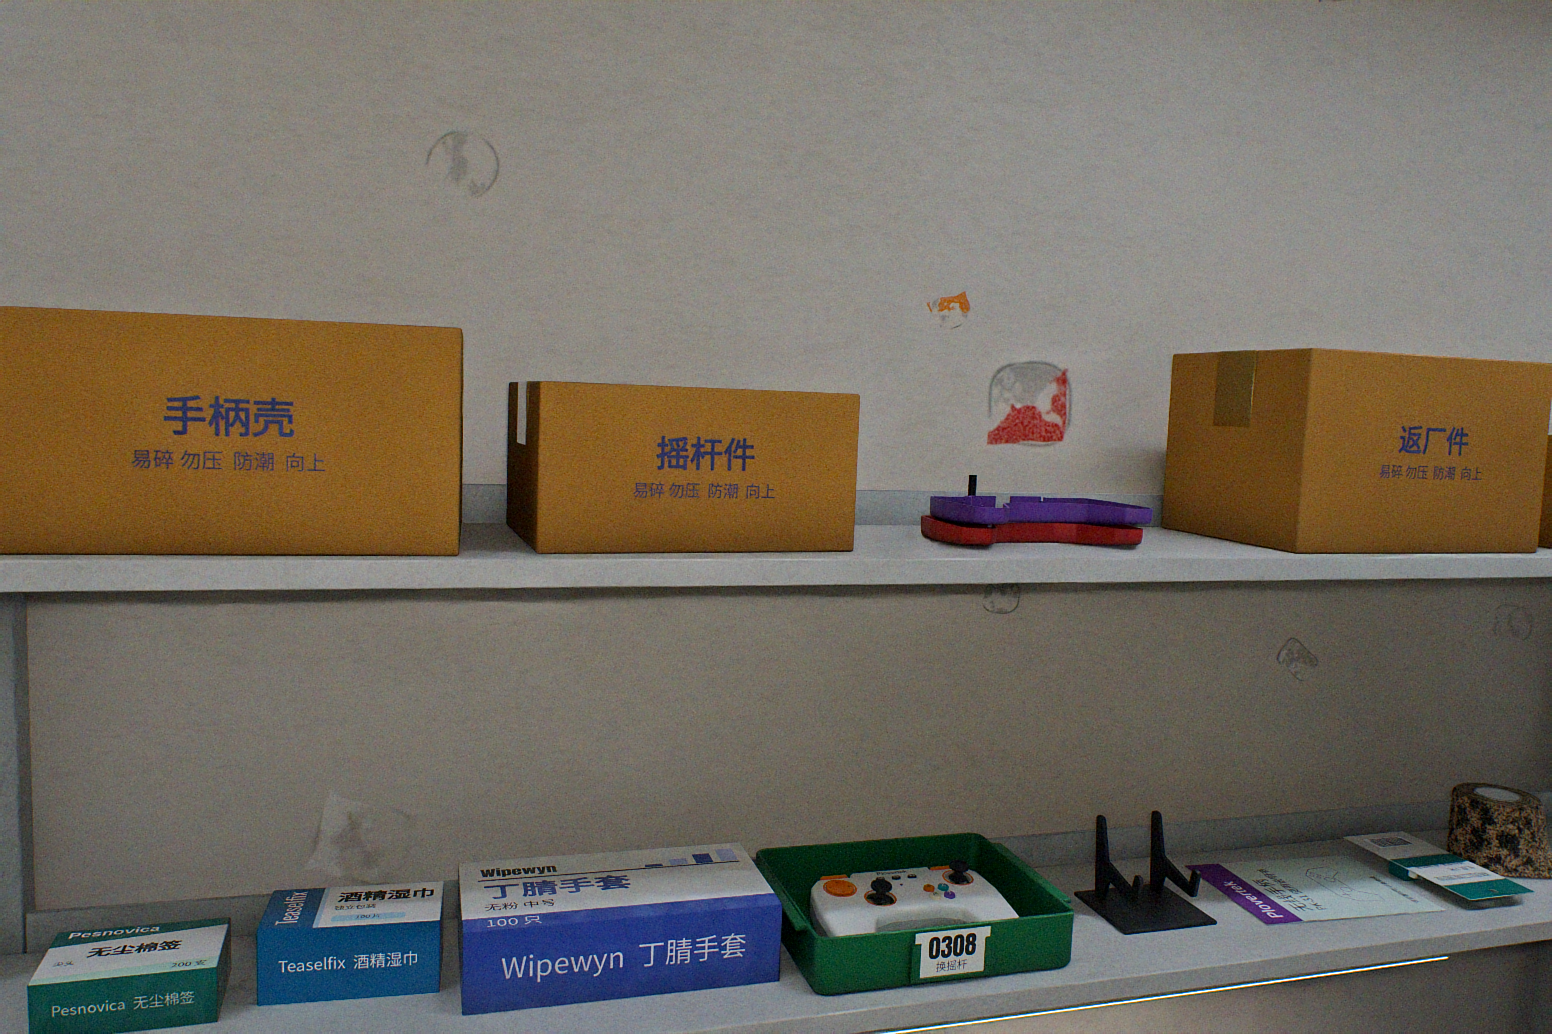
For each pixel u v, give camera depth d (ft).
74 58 2.734
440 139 2.987
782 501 2.576
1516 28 3.936
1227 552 2.923
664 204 3.169
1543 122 4.010
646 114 3.130
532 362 3.111
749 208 3.237
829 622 3.432
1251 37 3.641
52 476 2.133
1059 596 3.645
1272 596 3.879
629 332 3.177
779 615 3.385
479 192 3.028
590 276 3.132
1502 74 3.938
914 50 3.328
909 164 3.359
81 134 2.754
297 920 2.595
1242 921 3.193
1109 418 3.632
